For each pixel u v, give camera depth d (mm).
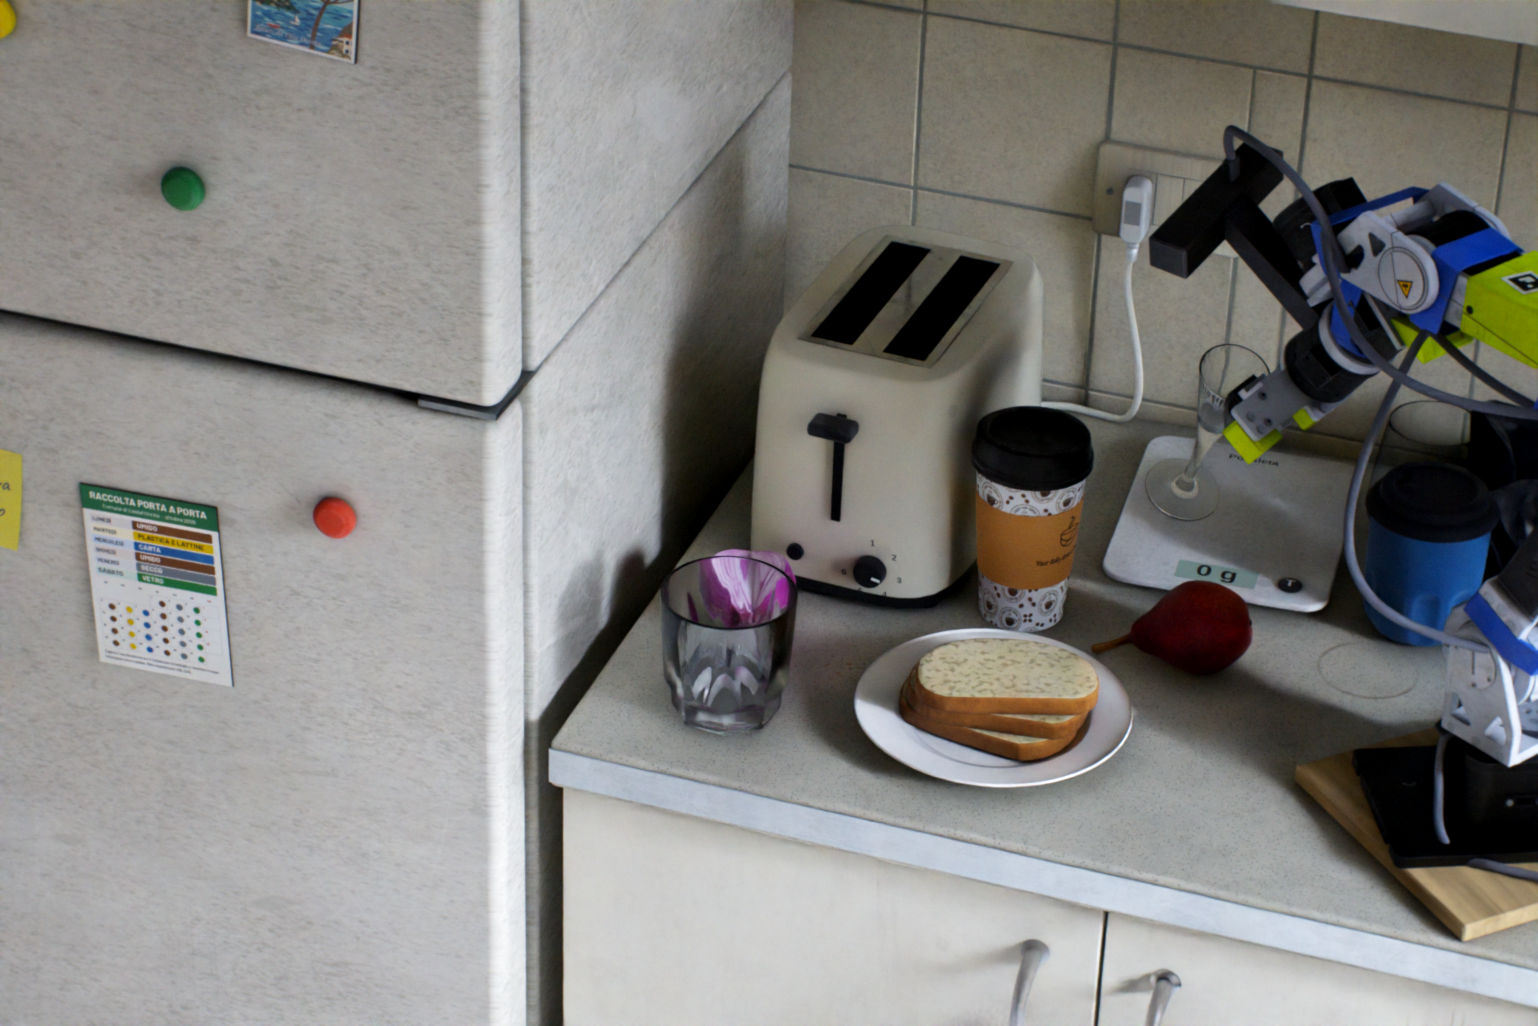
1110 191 2993
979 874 2610
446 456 2546
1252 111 2931
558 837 2820
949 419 2760
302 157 2465
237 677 2702
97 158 2519
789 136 3031
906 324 2820
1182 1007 2635
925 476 2770
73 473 2659
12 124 2528
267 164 2477
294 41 2419
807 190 3092
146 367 2592
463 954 2763
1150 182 2974
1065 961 2648
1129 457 3038
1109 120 2975
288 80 2440
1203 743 2701
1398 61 2871
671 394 2869
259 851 2778
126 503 2654
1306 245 2555
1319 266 2542
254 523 2628
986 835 2599
